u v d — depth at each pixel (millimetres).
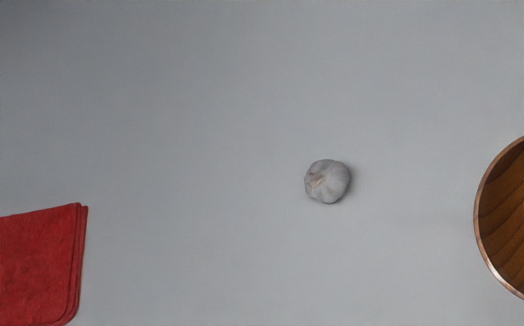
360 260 537
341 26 636
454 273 530
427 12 639
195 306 523
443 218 550
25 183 574
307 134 587
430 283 527
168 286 530
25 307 517
